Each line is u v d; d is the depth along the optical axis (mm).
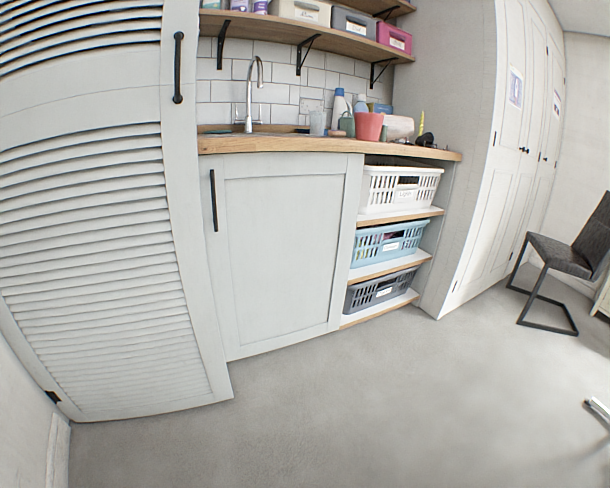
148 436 638
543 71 939
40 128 308
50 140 335
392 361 1028
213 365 717
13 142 284
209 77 990
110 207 443
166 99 405
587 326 1012
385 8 1025
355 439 704
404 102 1253
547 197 1636
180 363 669
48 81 280
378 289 1206
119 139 406
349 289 1111
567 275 1518
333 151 731
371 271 1089
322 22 859
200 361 693
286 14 791
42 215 378
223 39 851
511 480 421
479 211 1031
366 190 922
